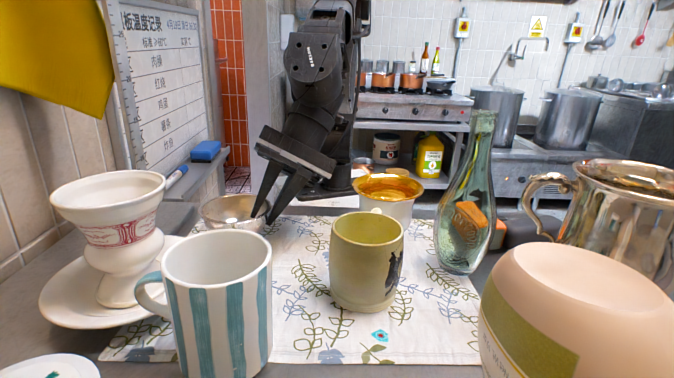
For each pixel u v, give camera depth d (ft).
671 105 7.599
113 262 1.094
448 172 9.058
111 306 1.150
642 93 8.705
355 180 1.666
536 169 8.202
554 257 0.511
